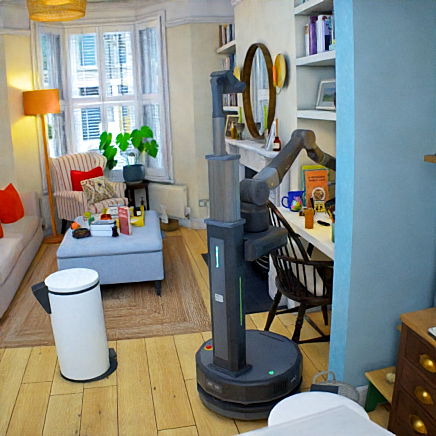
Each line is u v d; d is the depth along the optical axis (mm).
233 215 1979
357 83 1814
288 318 3227
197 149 5363
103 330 2577
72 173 5255
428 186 1995
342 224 2049
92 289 2460
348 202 1973
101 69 5563
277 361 2242
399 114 1884
